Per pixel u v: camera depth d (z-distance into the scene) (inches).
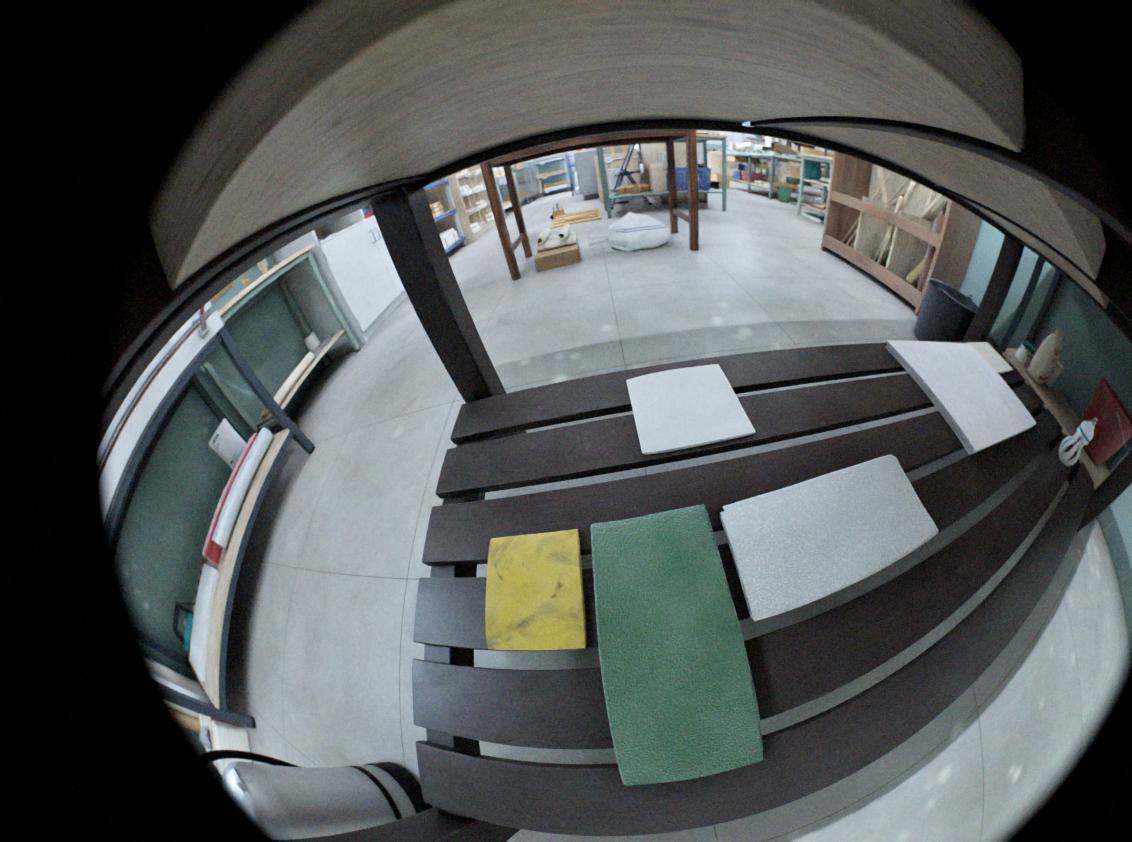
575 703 9.42
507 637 11.05
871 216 48.80
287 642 13.73
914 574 10.70
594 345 40.49
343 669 14.12
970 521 18.40
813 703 13.31
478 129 6.55
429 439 32.12
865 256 53.04
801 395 19.38
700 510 14.08
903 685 7.41
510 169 56.30
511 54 2.16
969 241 29.06
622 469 17.46
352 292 50.86
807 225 91.57
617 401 20.38
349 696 12.50
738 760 6.99
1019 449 13.32
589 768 7.46
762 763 6.93
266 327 32.91
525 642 10.96
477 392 22.56
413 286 14.94
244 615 13.19
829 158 70.96
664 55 3.14
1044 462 11.63
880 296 48.94
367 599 19.28
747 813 5.36
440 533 14.90
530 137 11.53
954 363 19.80
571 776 7.14
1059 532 7.54
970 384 17.80
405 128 3.50
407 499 26.68
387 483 28.25
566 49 2.47
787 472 15.71
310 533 23.67
